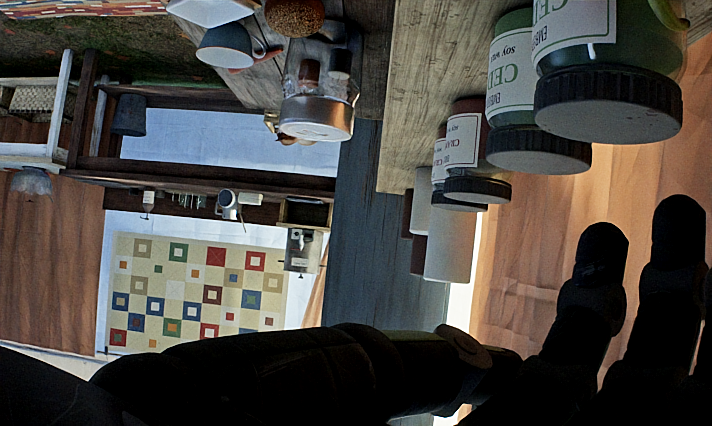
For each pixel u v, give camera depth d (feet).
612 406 0.324
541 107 0.763
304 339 0.285
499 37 1.083
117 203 11.637
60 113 9.699
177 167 9.705
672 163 1.642
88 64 9.590
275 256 11.883
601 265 0.425
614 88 0.667
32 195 11.862
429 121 2.130
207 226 12.105
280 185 9.726
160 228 12.124
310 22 2.353
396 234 5.088
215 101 10.552
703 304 0.376
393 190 4.380
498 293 4.091
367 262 5.094
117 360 0.215
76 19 8.046
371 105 4.223
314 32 2.467
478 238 5.652
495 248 4.202
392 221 5.084
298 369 0.257
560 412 0.371
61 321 11.890
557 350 0.408
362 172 5.069
